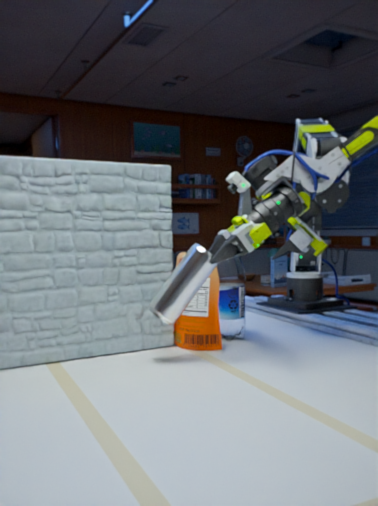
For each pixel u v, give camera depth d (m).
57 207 0.898
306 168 0.864
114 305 0.959
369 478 0.484
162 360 0.920
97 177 0.928
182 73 3.261
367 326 1.058
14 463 0.527
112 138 4.062
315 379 0.795
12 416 0.660
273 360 0.910
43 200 0.887
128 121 4.115
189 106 4.128
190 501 0.448
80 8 2.300
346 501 0.445
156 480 0.486
